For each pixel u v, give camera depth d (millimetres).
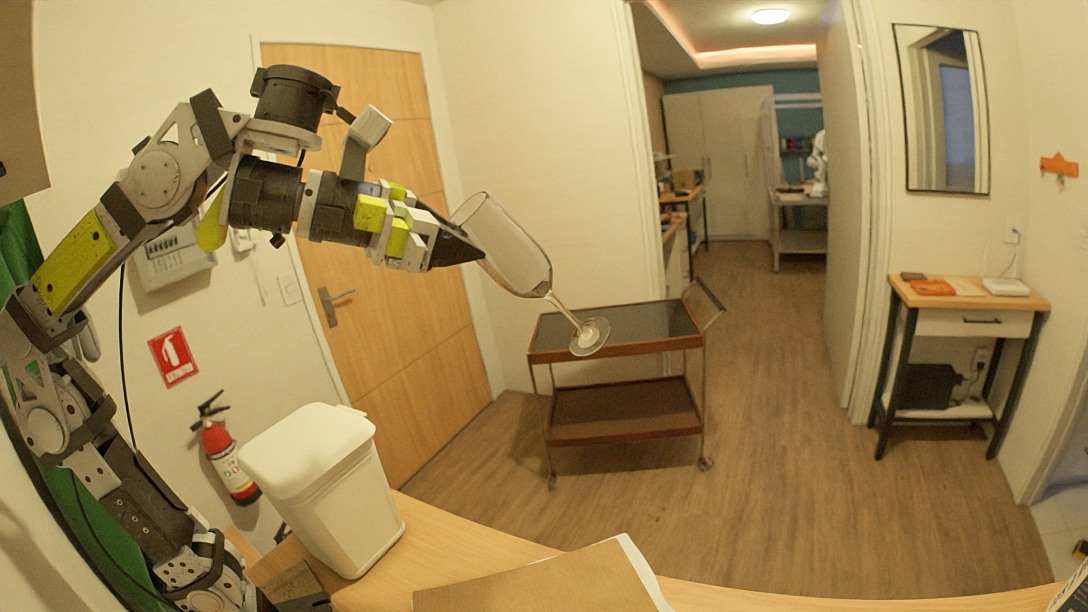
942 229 1252
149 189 201
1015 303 943
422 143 1976
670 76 5199
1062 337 778
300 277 1424
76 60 551
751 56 4477
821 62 1919
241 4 1022
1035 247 962
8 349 136
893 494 1255
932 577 852
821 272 3783
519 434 2212
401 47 1758
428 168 2028
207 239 252
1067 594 121
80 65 570
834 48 1537
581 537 1489
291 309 1403
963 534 929
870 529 1154
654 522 1496
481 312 2470
